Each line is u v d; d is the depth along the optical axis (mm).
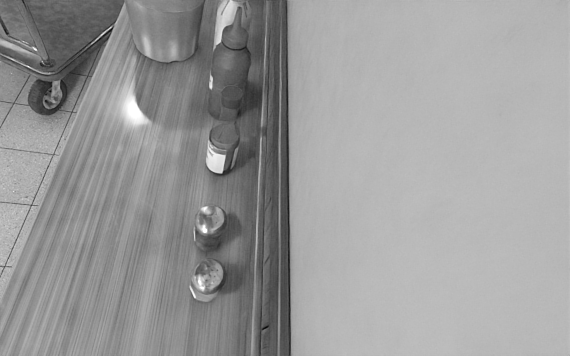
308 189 341
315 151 335
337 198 263
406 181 174
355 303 210
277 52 574
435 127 156
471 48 140
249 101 642
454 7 154
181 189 516
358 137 239
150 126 560
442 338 134
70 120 1687
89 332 394
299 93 435
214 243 463
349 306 218
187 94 615
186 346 411
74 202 466
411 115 177
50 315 393
